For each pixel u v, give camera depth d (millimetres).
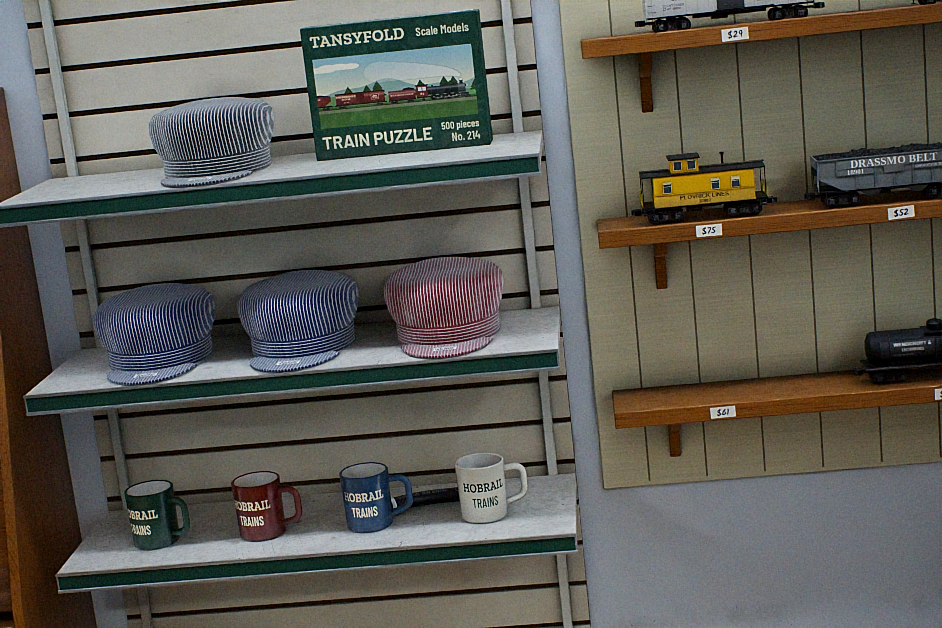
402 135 2495
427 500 2649
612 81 2592
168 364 2516
